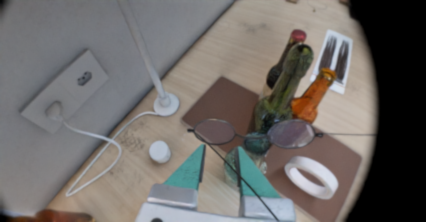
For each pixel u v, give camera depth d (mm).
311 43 559
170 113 508
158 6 452
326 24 595
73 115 398
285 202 82
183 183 102
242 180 101
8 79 260
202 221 73
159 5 453
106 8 346
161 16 477
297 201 339
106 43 385
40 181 394
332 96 446
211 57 606
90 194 434
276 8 692
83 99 387
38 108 313
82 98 384
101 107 456
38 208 418
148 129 504
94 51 370
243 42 617
